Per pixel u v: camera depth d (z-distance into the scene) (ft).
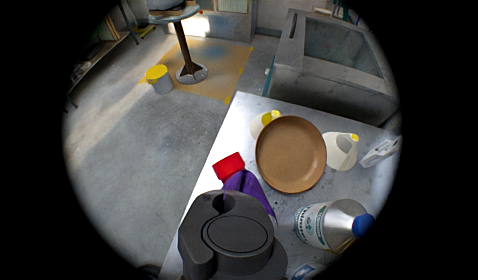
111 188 4.053
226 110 5.420
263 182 1.308
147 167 4.392
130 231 3.473
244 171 1.095
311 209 0.947
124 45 8.273
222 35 7.800
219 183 1.314
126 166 4.411
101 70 7.095
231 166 1.121
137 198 3.925
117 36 6.981
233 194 0.511
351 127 1.567
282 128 1.350
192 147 4.702
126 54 7.692
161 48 7.745
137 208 3.787
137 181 4.173
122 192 4.002
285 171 1.292
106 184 4.111
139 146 4.760
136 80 6.458
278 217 1.159
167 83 5.706
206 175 1.353
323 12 3.177
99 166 4.406
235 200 0.446
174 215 3.712
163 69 5.468
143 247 3.286
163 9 3.653
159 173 4.295
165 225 3.584
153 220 3.640
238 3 6.225
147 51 7.680
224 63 6.817
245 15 6.555
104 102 5.855
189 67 6.112
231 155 1.155
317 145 1.325
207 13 6.983
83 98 6.082
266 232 0.287
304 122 1.305
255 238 0.267
